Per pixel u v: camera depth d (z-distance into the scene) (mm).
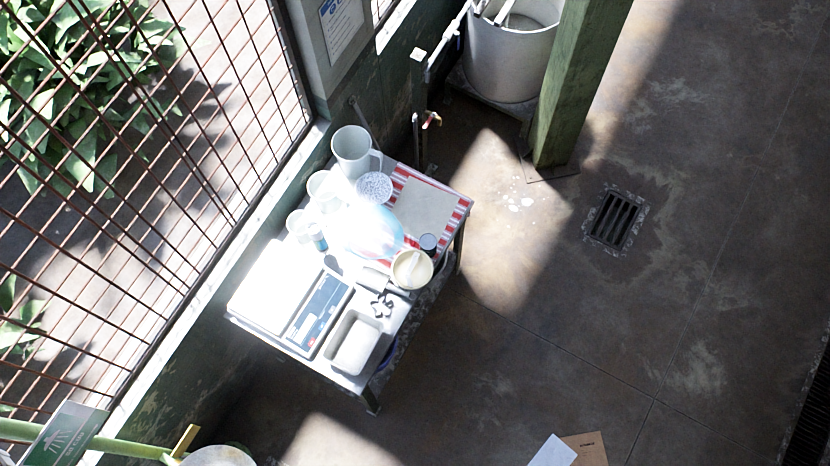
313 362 2603
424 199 2821
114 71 3205
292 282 2590
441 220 2791
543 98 3341
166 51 3763
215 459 2346
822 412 3385
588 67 2915
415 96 3063
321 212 2804
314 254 2744
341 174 2859
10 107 3172
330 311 2616
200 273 2528
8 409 3001
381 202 2803
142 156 3583
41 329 3268
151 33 3309
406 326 3312
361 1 2472
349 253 2746
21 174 3205
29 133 3032
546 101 3300
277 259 2619
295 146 2724
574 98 3136
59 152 3348
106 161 3446
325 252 2659
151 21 3329
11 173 1511
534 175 3782
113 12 3463
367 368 2596
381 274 2698
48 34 3418
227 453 2329
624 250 3651
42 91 3119
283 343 2558
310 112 2712
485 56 3378
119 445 2081
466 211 2806
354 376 2586
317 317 2599
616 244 3790
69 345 1998
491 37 3222
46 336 1880
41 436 1656
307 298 2598
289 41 2287
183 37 1800
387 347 2622
